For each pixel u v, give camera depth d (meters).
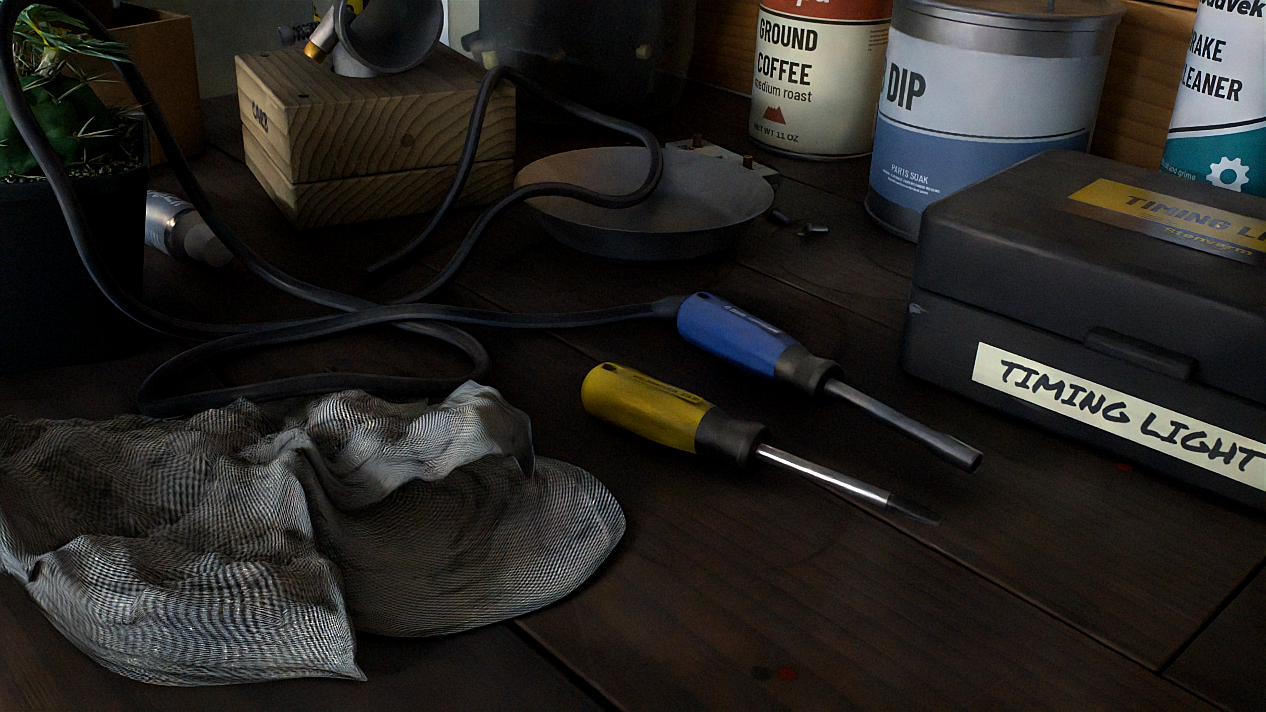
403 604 0.377
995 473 0.470
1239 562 0.421
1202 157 0.626
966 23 0.634
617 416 0.477
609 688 0.351
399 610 0.374
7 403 0.483
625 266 0.644
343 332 0.558
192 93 0.767
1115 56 0.752
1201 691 0.359
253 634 0.346
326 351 0.539
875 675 0.361
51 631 0.359
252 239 0.658
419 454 0.397
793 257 0.671
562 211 0.689
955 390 0.521
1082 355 0.474
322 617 0.350
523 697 0.345
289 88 0.668
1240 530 0.440
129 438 0.392
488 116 0.695
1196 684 0.362
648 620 0.380
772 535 0.425
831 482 0.436
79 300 0.497
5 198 0.458
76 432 0.384
